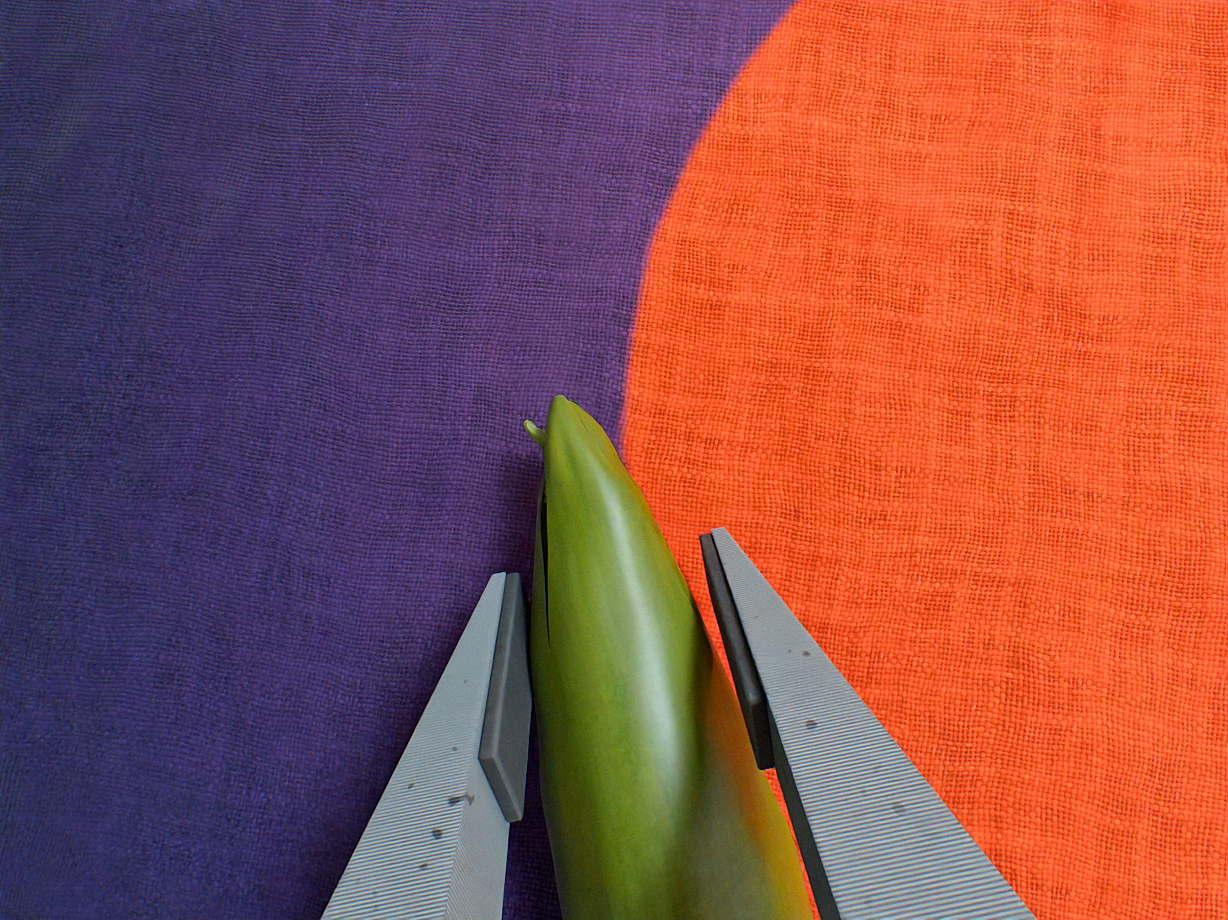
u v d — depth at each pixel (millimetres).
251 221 121
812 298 116
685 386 115
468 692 77
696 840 77
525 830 109
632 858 76
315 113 123
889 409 113
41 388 120
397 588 114
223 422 118
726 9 121
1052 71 118
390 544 114
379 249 120
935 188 117
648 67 121
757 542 112
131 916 110
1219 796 105
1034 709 108
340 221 120
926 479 112
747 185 118
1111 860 105
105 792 112
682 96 120
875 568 111
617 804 78
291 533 115
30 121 125
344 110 122
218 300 120
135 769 112
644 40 122
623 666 82
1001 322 114
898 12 120
